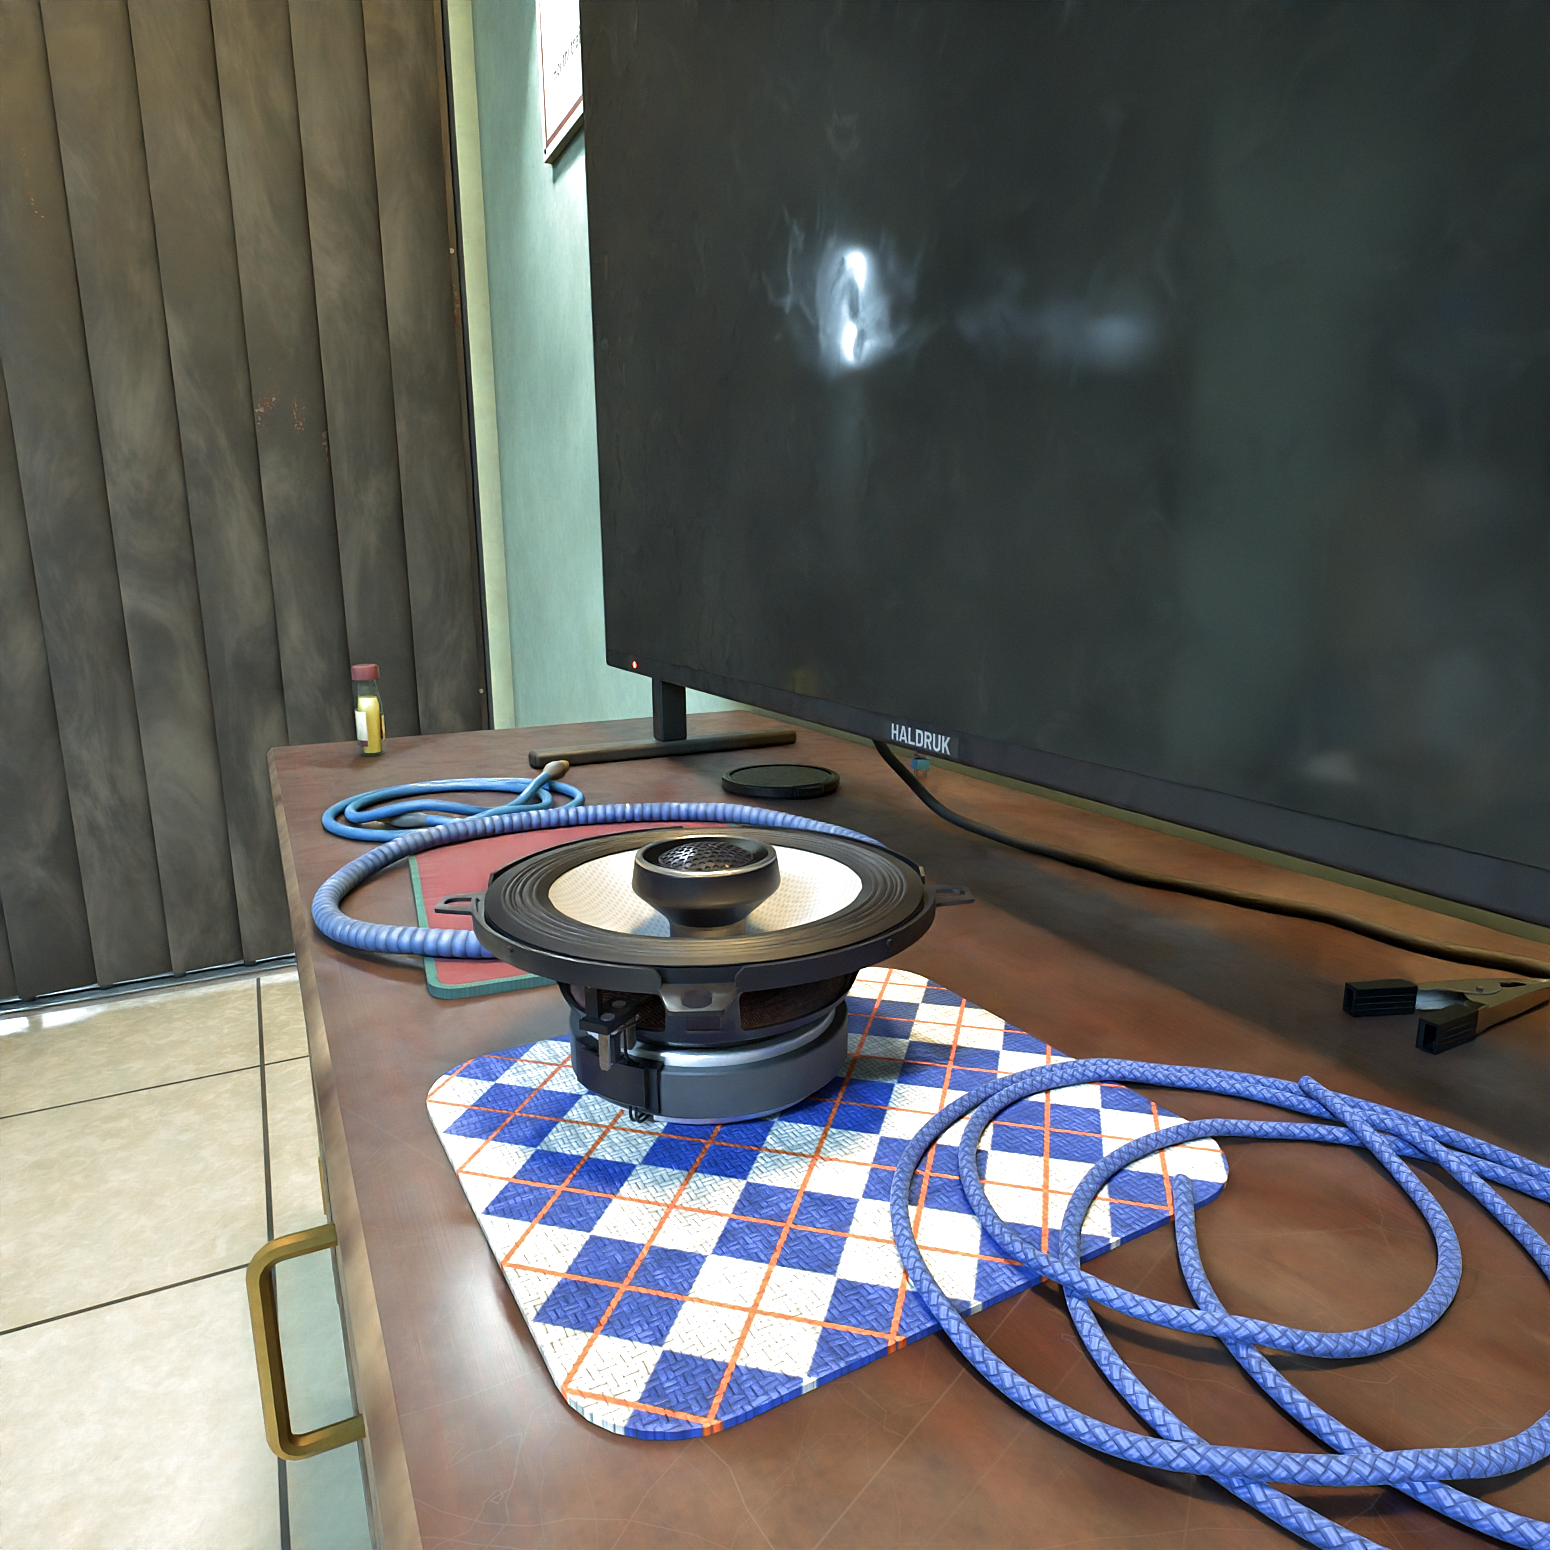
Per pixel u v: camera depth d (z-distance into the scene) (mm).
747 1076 273
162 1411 935
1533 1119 283
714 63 604
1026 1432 183
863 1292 216
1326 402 291
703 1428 183
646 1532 165
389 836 567
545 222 1525
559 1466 177
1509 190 245
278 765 790
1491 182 249
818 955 246
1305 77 287
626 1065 271
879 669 512
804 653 579
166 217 1653
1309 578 301
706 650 702
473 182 1831
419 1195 253
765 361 585
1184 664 345
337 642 1890
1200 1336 205
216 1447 897
